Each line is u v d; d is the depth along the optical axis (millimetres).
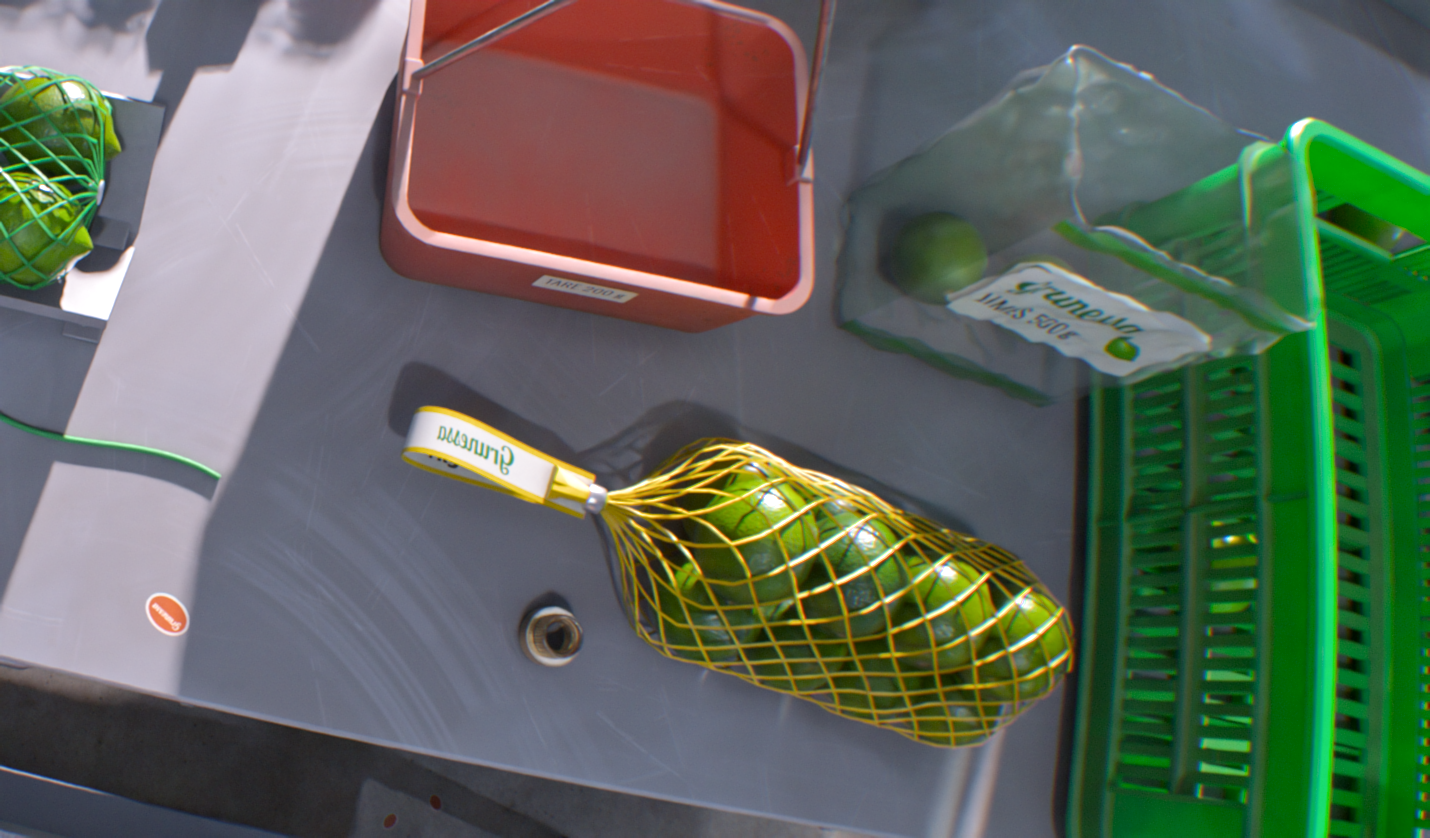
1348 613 516
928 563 413
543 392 523
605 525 511
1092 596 504
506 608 500
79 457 501
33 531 493
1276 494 405
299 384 516
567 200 542
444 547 504
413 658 492
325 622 493
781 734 496
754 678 460
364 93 551
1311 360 393
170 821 1066
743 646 438
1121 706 471
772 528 403
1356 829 488
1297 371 404
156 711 1310
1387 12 647
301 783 1303
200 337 517
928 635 412
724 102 549
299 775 1305
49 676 1310
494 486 465
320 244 531
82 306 478
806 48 579
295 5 559
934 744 467
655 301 488
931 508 526
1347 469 554
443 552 503
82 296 484
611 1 501
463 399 520
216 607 491
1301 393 400
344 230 534
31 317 514
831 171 563
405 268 511
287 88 548
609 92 557
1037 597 418
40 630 484
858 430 532
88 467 501
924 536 439
